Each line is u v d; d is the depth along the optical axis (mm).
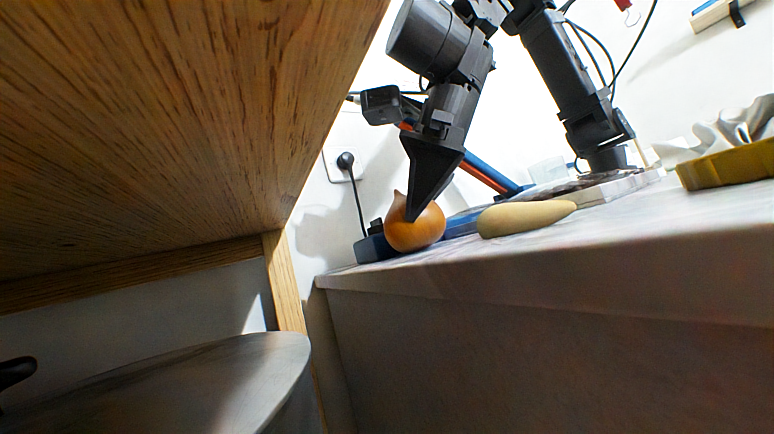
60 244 187
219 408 93
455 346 156
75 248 205
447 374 168
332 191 500
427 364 188
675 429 74
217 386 108
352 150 539
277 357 137
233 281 376
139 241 235
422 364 194
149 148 107
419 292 155
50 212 137
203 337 342
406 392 227
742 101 1148
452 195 685
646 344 77
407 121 415
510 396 125
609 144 420
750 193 72
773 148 86
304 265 435
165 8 59
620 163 408
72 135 89
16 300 237
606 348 86
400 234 241
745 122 422
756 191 72
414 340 199
